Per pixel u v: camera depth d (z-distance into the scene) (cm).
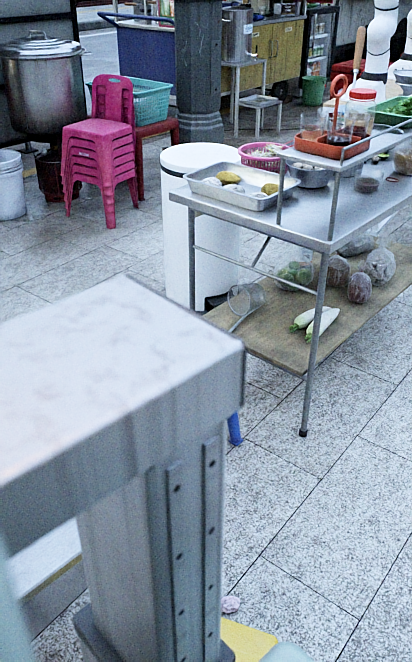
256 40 543.1
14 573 99.7
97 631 49.7
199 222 243.1
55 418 25.8
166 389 27.8
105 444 26.2
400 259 254.8
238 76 484.6
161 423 28.4
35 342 30.7
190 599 39.2
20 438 24.7
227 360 30.2
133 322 32.3
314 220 167.4
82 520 41.5
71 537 105.8
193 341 30.8
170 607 37.7
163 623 38.1
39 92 338.1
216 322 212.2
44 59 329.2
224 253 254.4
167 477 31.2
